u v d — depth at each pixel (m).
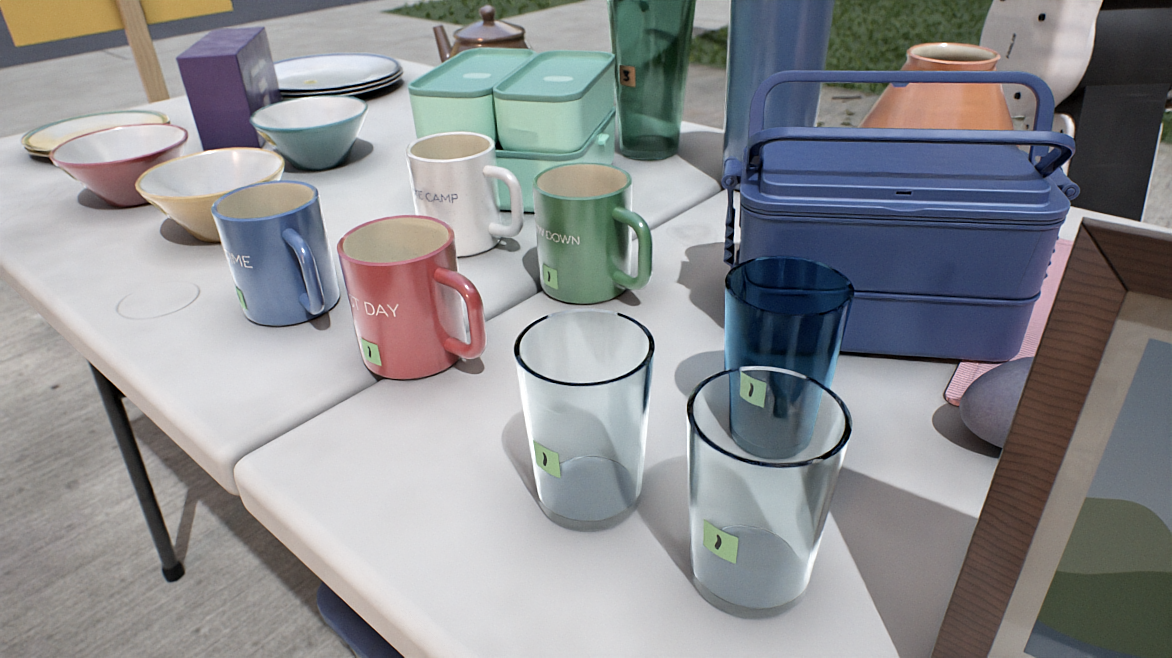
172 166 0.778
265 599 1.295
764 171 0.525
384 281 0.504
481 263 0.702
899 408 0.508
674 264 0.690
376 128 1.054
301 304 0.608
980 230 0.487
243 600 1.295
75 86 4.315
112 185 0.805
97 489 1.533
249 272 0.590
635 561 0.406
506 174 0.670
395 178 0.891
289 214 0.574
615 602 0.384
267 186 0.629
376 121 1.082
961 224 0.486
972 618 0.315
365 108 0.913
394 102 1.161
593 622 0.375
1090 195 0.888
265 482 0.467
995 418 0.445
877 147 0.555
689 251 0.711
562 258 0.612
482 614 0.380
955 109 0.648
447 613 0.382
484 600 0.388
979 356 0.536
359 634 0.900
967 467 0.459
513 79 0.787
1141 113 0.858
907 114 0.666
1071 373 0.273
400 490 0.456
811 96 0.764
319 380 0.554
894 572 0.395
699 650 0.360
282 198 0.636
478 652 0.363
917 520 0.424
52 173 0.940
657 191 0.835
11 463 1.607
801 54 0.734
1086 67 0.827
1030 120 0.935
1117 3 0.814
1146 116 0.859
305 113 0.963
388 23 5.616
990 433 0.451
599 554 0.411
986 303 0.512
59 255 0.743
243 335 0.609
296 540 0.445
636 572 0.400
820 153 0.550
